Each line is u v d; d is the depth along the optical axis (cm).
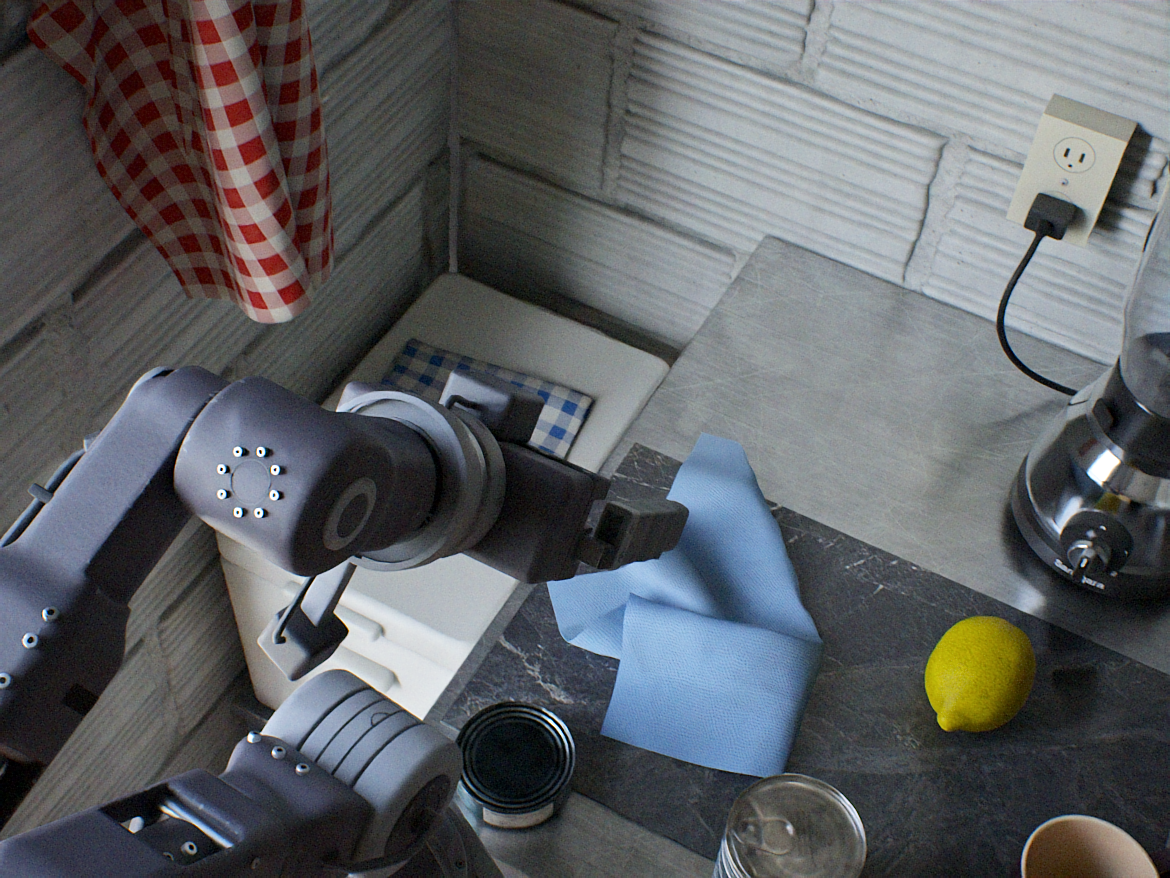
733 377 140.0
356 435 52.5
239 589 149.0
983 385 141.6
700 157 150.8
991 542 129.5
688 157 151.9
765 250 151.6
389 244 161.4
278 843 69.9
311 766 75.9
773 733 113.3
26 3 99.2
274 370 150.0
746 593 123.2
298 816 72.6
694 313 165.5
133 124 113.4
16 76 100.8
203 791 70.4
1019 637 114.8
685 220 157.2
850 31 134.2
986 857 110.3
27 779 52.7
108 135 111.4
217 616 159.7
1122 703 119.6
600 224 163.5
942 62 131.7
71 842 62.9
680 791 112.0
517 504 63.2
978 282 145.1
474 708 115.3
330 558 53.7
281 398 53.2
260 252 114.3
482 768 109.0
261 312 118.6
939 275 146.8
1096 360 144.9
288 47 108.5
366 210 153.9
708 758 113.4
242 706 165.7
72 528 52.4
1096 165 127.4
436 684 142.9
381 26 142.1
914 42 131.6
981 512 131.6
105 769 151.4
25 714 50.3
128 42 108.8
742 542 125.9
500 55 154.5
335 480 51.5
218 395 52.9
